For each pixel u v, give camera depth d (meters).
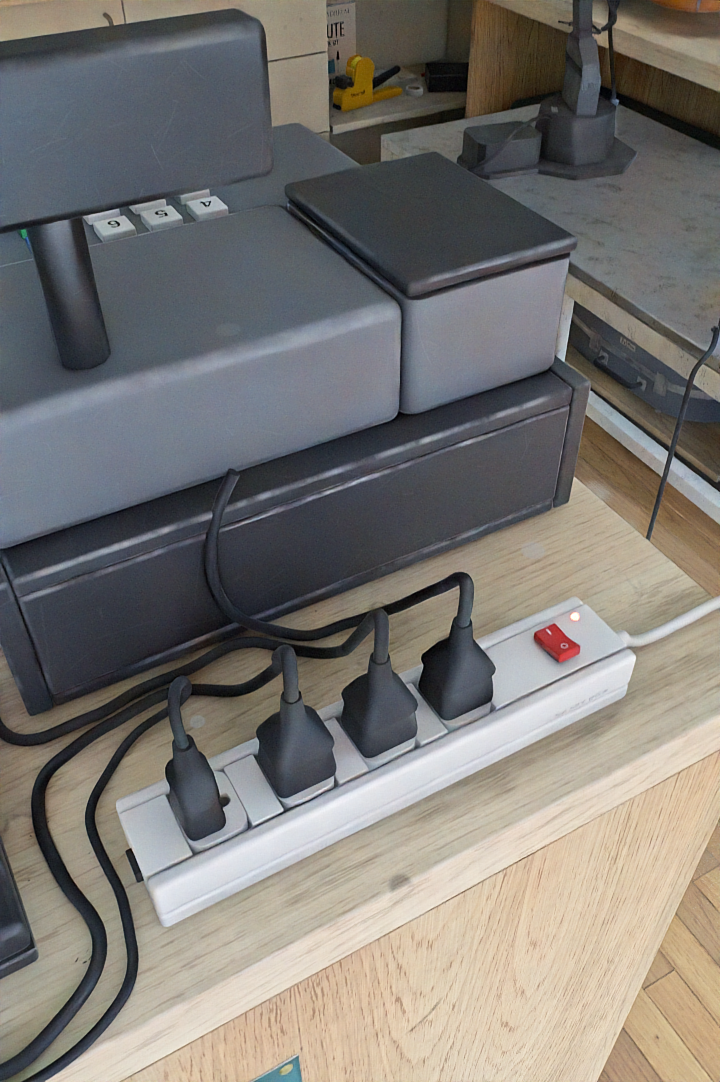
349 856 0.449
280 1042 0.477
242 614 0.522
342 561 0.552
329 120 2.505
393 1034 0.555
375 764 0.447
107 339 0.445
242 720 0.508
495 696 0.475
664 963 1.354
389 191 0.565
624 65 2.304
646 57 1.757
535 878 0.517
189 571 0.496
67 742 0.498
